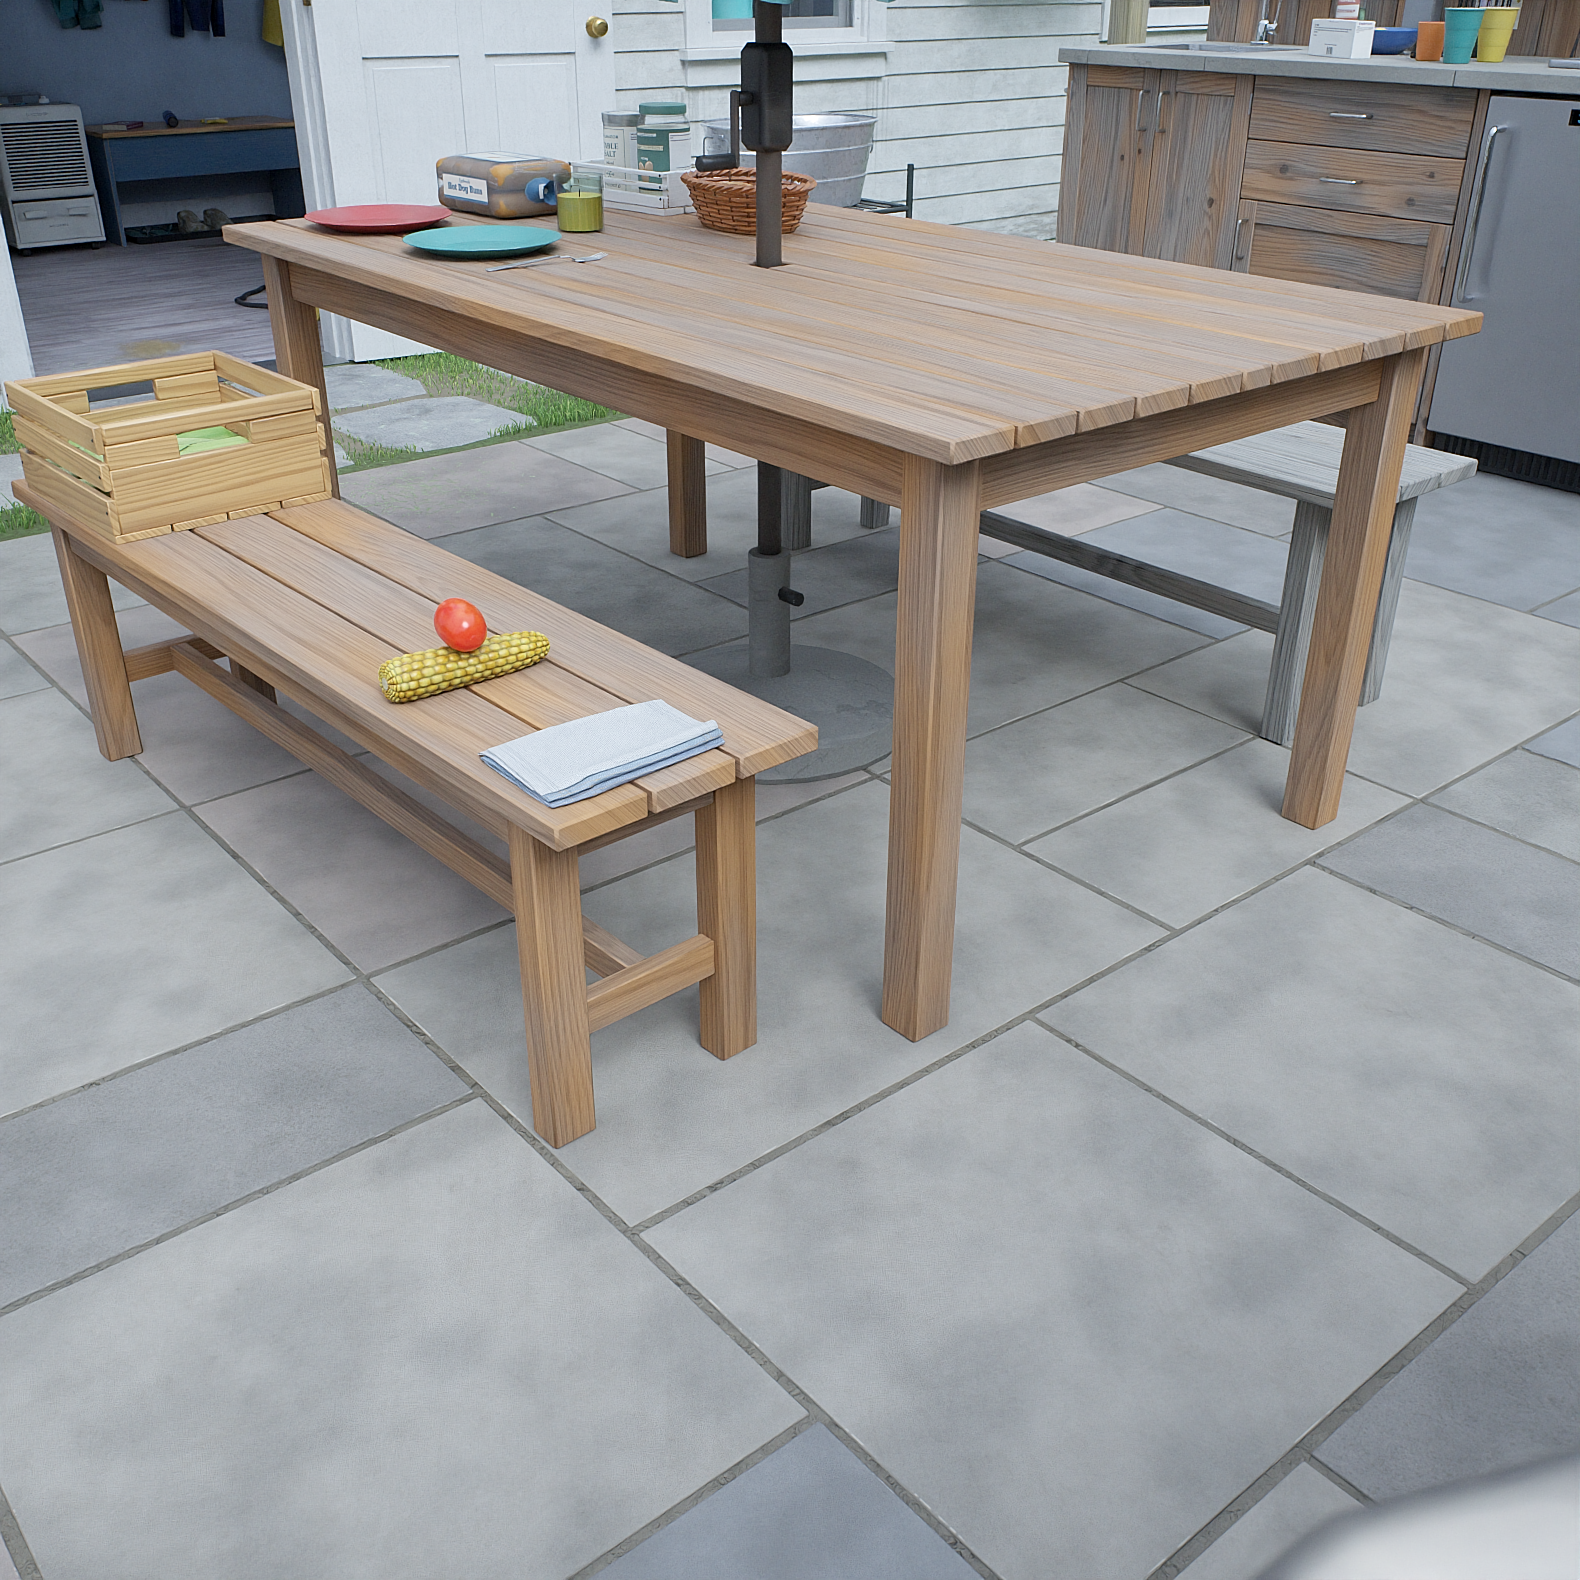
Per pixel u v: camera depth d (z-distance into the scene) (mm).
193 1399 1424
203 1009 1951
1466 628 3074
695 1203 1650
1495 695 2794
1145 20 4998
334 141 4721
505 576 3318
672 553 3448
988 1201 1653
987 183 6588
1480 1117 1777
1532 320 3744
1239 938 2100
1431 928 2123
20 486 2385
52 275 6415
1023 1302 1529
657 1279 1555
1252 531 3595
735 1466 1366
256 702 2363
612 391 2012
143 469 2135
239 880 2223
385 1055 1870
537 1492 1339
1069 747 2604
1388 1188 1674
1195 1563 1283
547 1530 1307
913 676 1695
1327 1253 1588
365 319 2483
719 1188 1674
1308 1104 1797
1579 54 4068
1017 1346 1481
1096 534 3569
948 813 1774
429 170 4894
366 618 1913
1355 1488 1347
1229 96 4207
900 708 1728
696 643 2997
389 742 1742
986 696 2785
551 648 1831
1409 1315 1516
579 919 1624
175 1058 1864
